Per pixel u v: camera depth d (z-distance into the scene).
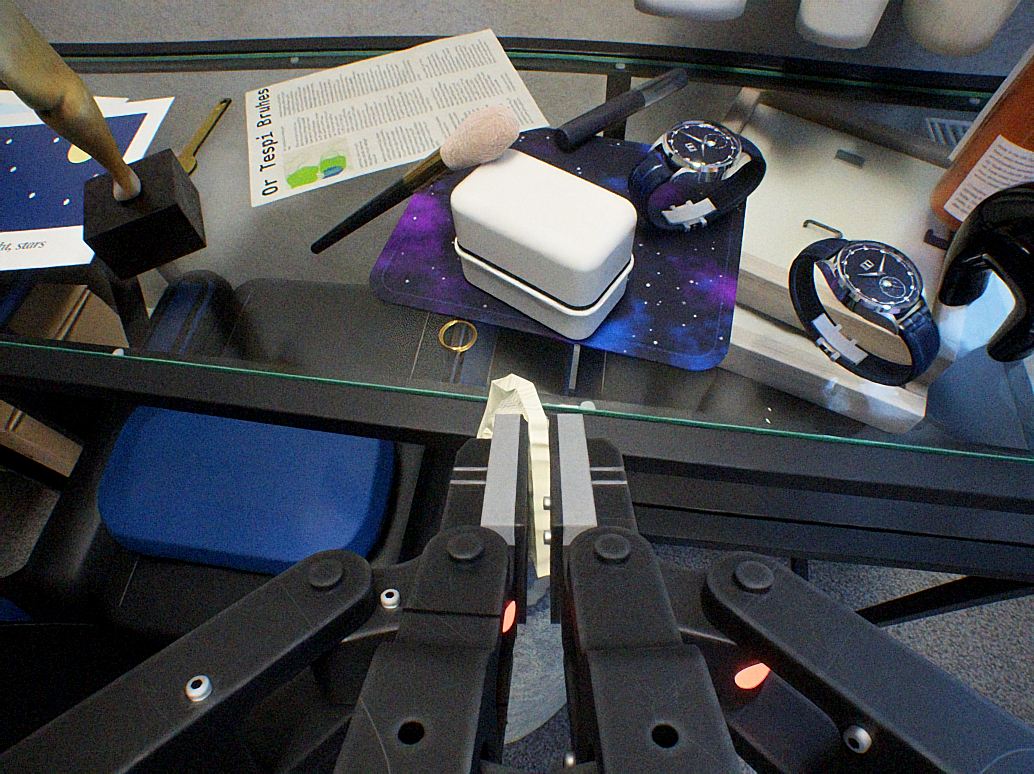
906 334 0.235
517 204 0.259
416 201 0.354
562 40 0.439
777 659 0.063
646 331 0.299
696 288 0.311
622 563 0.076
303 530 0.481
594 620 0.068
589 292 0.262
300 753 0.071
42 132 0.426
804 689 0.061
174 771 0.055
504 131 0.255
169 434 0.519
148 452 0.511
